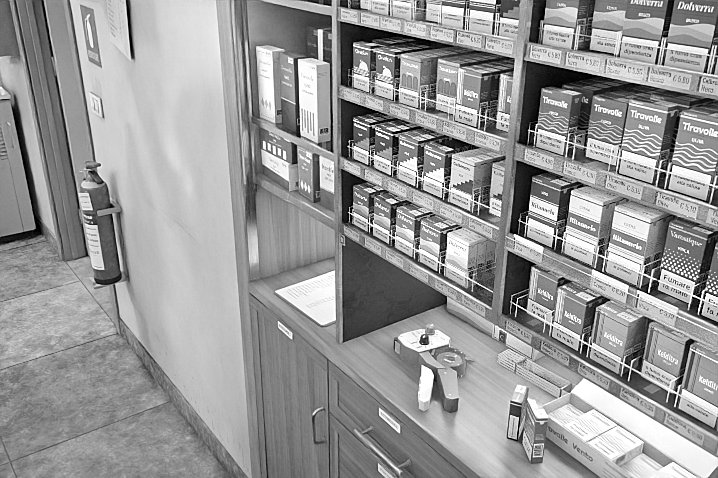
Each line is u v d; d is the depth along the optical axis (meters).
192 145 2.094
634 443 1.302
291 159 1.694
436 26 1.153
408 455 1.488
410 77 1.274
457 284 1.303
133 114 2.461
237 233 1.929
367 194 1.474
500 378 1.554
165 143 2.274
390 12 1.278
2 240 4.262
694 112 0.867
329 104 1.568
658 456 1.287
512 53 1.040
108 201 2.844
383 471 1.581
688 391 0.963
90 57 2.699
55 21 3.557
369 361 1.610
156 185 2.444
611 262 1.014
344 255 1.588
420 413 1.447
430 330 1.624
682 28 0.851
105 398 2.924
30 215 4.257
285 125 1.699
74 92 3.718
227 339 2.241
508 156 1.089
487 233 1.173
